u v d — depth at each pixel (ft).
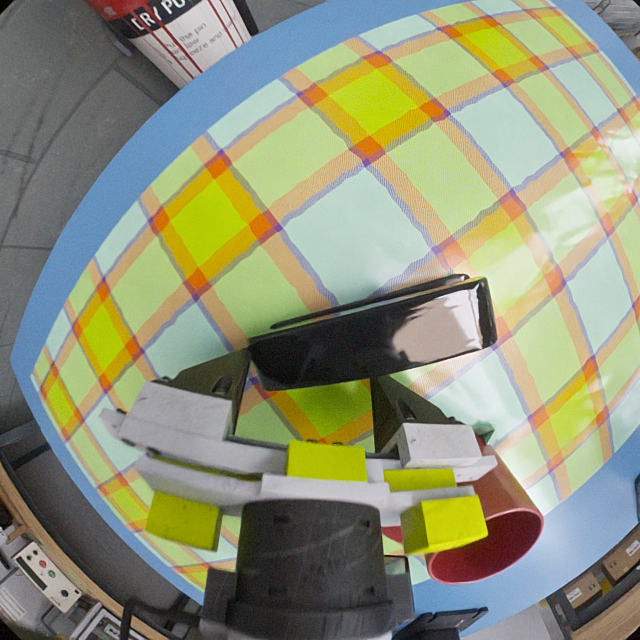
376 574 0.212
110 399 0.786
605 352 0.579
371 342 0.458
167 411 0.328
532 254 0.586
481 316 0.415
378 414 0.521
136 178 0.683
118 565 2.948
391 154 0.601
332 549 0.217
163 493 0.296
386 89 0.576
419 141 0.588
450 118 0.567
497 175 0.573
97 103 0.832
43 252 1.320
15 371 0.901
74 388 0.813
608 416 0.595
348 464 0.297
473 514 0.275
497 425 0.643
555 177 0.546
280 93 0.607
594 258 0.556
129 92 0.927
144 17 0.395
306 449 0.302
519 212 0.578
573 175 0.534
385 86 0.575
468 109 0.556
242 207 0.656
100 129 0.993
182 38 0.563
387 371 0.458
